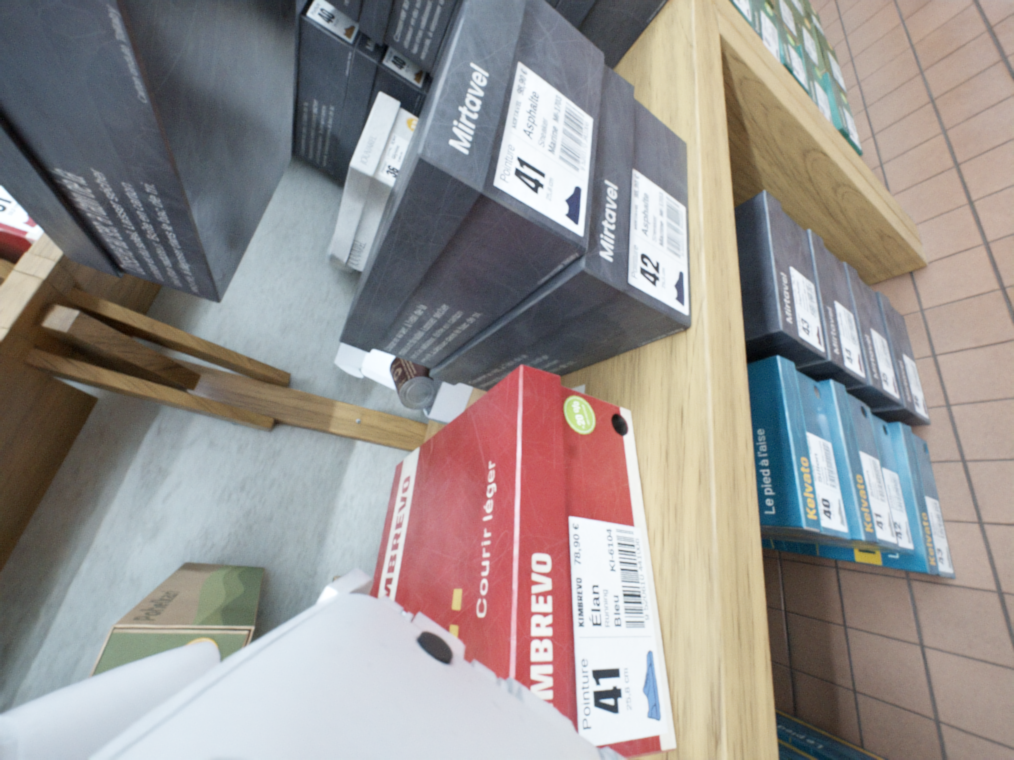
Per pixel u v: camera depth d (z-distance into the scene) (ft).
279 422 2.604
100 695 0.199
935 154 2.884
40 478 1.939
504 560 0.788
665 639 0.873
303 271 2.975
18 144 0.782
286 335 2.804
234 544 2.371
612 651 0.792
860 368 2.079
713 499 0.879
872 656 2.377
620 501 0.988
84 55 0.599
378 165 2.074
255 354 2.676
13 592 1.900
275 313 2.803
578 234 0.876
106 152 0.782
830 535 1.590
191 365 2.360
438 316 1.271
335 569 2.607
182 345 2.082
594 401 1.104
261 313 2.757
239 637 1.318
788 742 2.242
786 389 1.705
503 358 1.432
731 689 0.760
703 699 0.770
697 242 1.159
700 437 0.952
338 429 2.693
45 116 0.719
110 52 0.589
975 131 2.723
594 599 0.822
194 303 2.568
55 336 1.662
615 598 0.851
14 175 0.872
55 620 1.946
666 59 1.627
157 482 2.263
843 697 2.430
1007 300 2.351
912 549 2.042
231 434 2.497
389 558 1.458
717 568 0.827
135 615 1.281
